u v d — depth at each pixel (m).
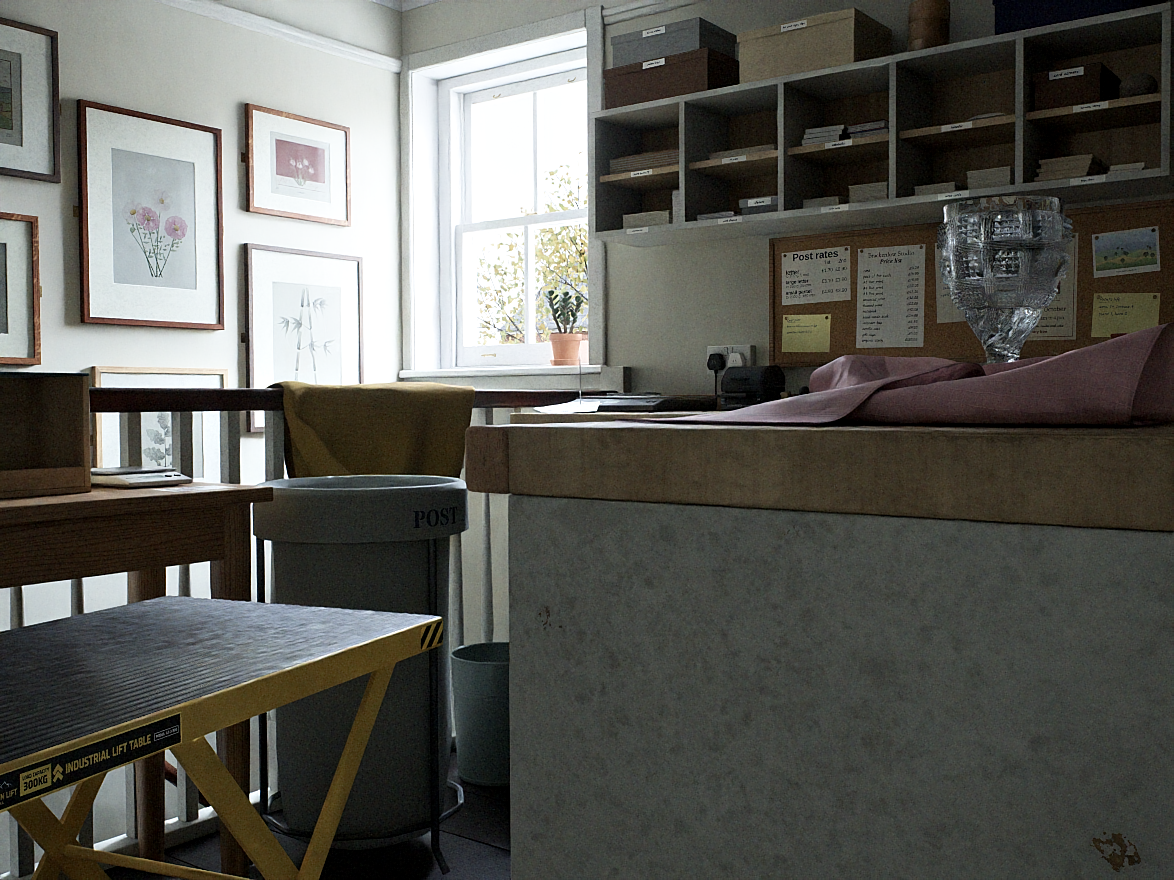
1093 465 0.415
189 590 2.454
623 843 0.543
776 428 0.502
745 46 3.143
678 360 3.573
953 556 0.446
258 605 1.598
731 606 0.505
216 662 1.251
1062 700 0.423
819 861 0.483
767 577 0.494
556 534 0.562
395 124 4.227
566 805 0.563
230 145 3.668
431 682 2.248
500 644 2.979
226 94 3.654
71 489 1.991
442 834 2.470
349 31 4.050
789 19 3.320
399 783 2.243
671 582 0.523
